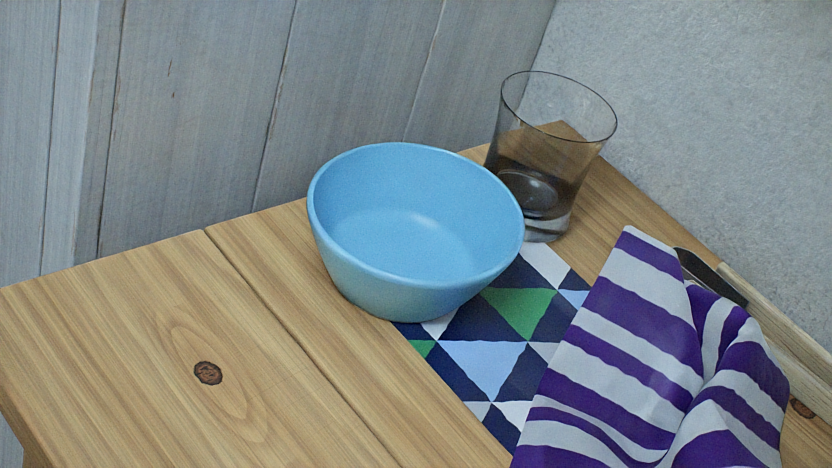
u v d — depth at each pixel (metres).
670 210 1.003
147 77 0.791
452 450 0.746
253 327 0.782
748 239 0.950
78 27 0.754
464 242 0.868
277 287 0.815
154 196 0.870
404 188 0.879
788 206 0.914
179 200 0.890
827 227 0.893
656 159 1.000
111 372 0.724
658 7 0.959
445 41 0.972
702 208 0.977
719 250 0.974
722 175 0.953
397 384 0.776
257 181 0.937
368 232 0.866
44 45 0.800
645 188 1.017
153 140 0.833
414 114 1.010
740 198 0.946
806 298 0.923
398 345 0.803
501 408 0.781
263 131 0.901
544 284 0.886
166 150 0.847
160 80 0.800
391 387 0.773
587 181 1.005
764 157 0.919
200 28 0.793
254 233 0.851
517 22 1.020
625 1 0.983
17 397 0.693
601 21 1.007
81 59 0.762
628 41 0.991
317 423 0.735
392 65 0.949
